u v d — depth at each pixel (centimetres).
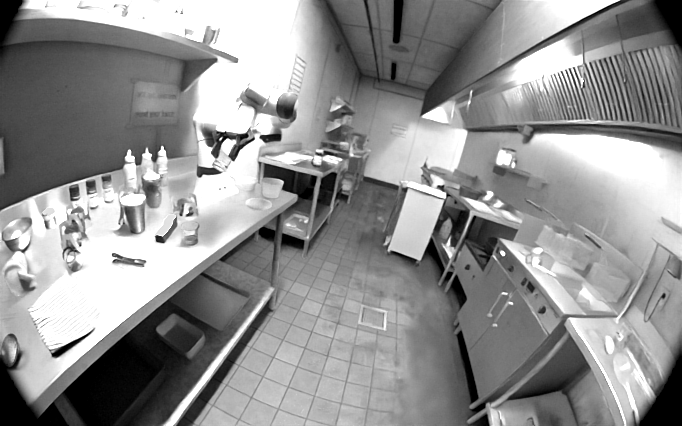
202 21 82.1
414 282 216.8
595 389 35.3
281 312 146.6
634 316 34.0
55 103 28.3
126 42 44.5
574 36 70.8
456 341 143.0
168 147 96.8
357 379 106.5
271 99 68.9
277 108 70.0
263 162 198.4
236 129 56.1
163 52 66.6
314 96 287.6
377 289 196.1
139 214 51.2
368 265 232.3
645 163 46.0
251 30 123.0
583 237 96.6
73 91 34.8
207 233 66.1
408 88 535.1
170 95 85.9
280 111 70.6
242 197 101.4
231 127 56.3
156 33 45.0
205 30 73.6
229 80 125.8
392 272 227.9
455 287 218.2
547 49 108.9
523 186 208.1
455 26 189.0
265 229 254.9
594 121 91.2
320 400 89.5
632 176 59.3
